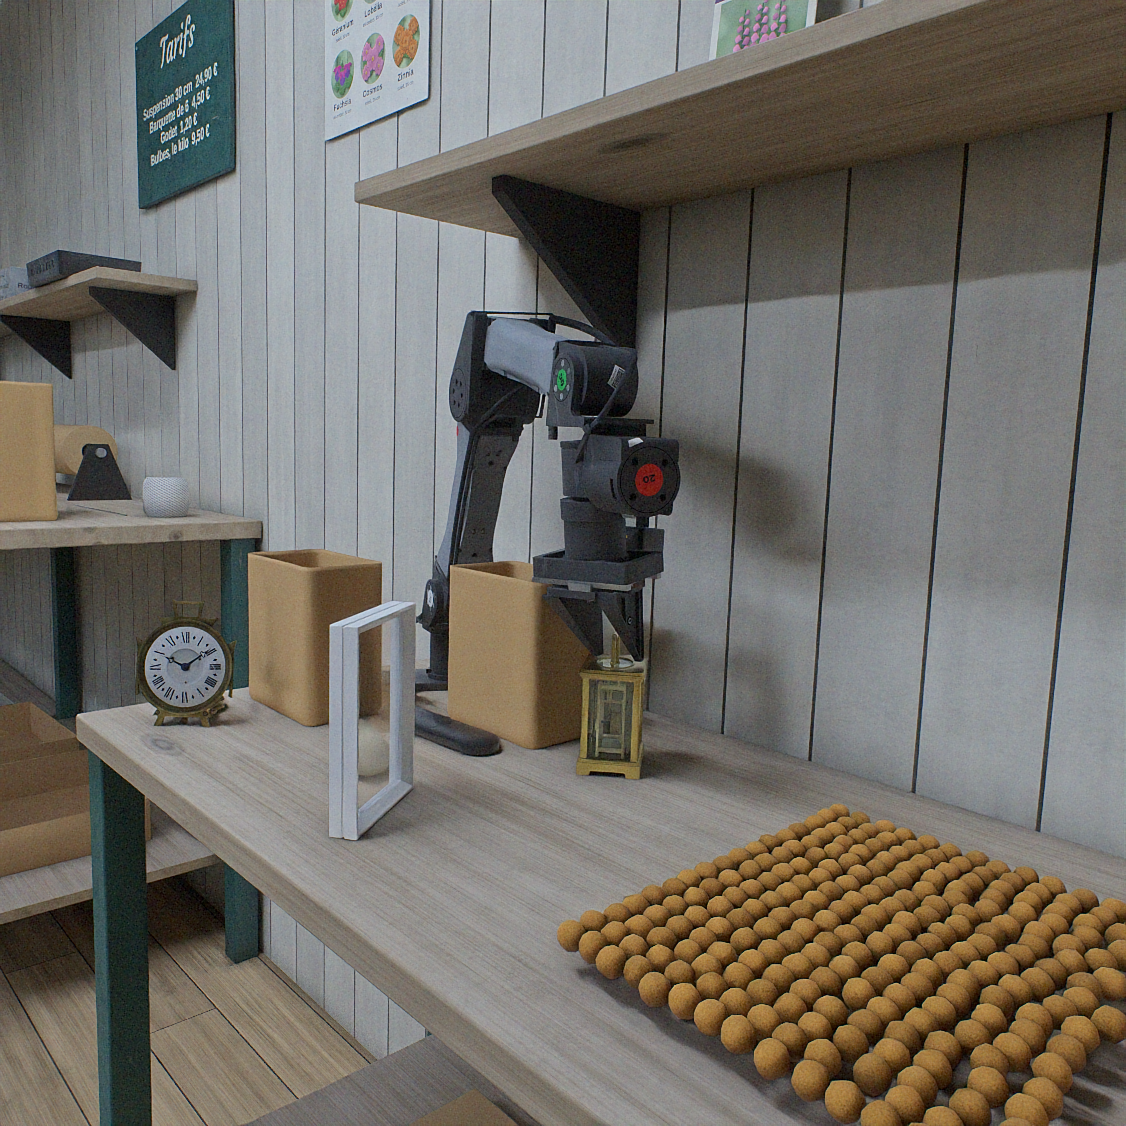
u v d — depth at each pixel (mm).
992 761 815
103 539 1634
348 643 706
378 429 1505
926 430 840
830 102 712
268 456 1796
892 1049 447
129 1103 1061
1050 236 755
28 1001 1762
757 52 664
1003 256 782
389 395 1475
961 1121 404
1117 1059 490
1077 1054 452
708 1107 444
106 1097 1058
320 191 1593
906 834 703
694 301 1022
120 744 927
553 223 983
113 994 1035
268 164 1724
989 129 760
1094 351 736
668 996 497
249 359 1830
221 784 831
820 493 923
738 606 1004
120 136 2271
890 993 497
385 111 1425
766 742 988
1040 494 772
